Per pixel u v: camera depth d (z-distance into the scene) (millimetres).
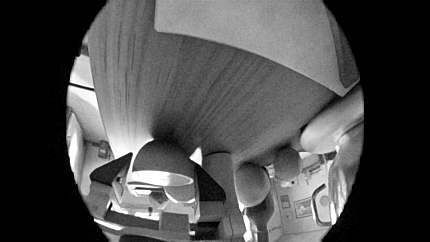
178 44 73
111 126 127
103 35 55
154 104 112
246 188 283
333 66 82
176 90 104
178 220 85
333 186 150
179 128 151
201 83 102
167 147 137
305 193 3175
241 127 171
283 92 124
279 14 53
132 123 129
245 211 365
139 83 91
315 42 65
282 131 206
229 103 128
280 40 65
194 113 132
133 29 59
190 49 78
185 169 137
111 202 89
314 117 175
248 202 283
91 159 1843
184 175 134
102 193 83
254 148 250
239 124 164
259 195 278
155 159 123
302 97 135
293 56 74
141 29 60
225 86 109
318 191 198
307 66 82
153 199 518
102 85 82
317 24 55
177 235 75
